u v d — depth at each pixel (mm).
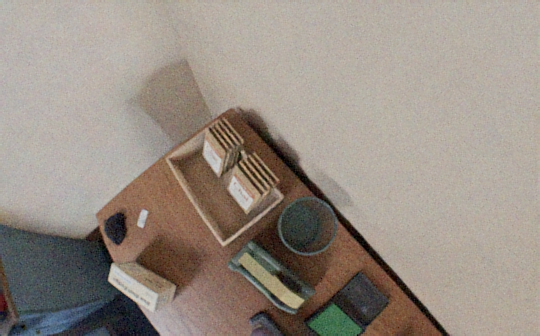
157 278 270
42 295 244
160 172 371
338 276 292
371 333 233
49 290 306
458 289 138
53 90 301
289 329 251
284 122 311
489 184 75
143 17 388
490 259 83
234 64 318
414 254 207
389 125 140
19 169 279
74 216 649
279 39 181
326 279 290
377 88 128
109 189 770
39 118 298
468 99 70
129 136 675
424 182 137
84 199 658
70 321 445
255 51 235
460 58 61
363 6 91
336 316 248
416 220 172
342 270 296
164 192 354
